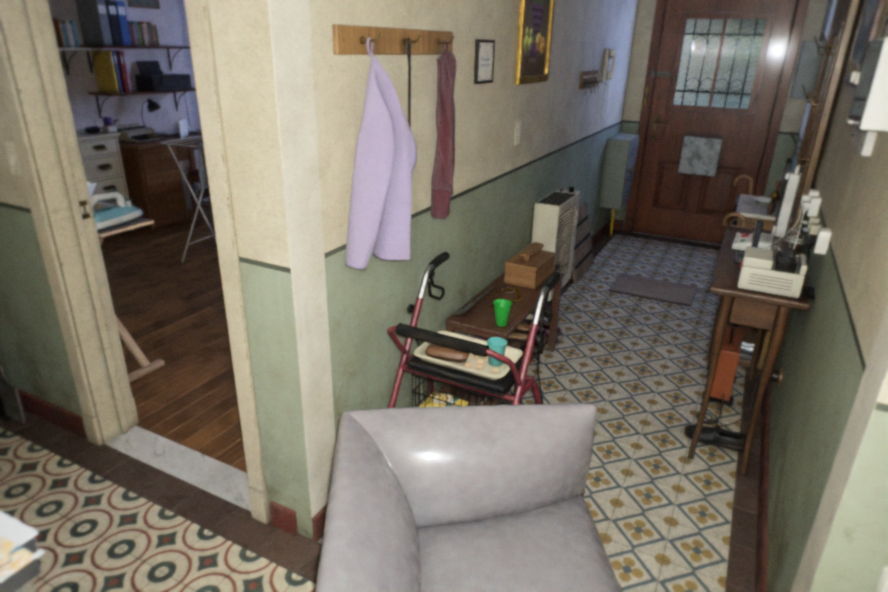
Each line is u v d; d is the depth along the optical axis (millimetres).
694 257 5012
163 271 4439
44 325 2444
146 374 3079
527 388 2062
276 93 1509
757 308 2209
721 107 4971
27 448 2509
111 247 4916
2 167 2195
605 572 1418
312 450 1964
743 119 4925
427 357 2098
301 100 1594
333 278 1881
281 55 1498
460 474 1483
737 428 2754
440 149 2222
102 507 2204
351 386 2104
